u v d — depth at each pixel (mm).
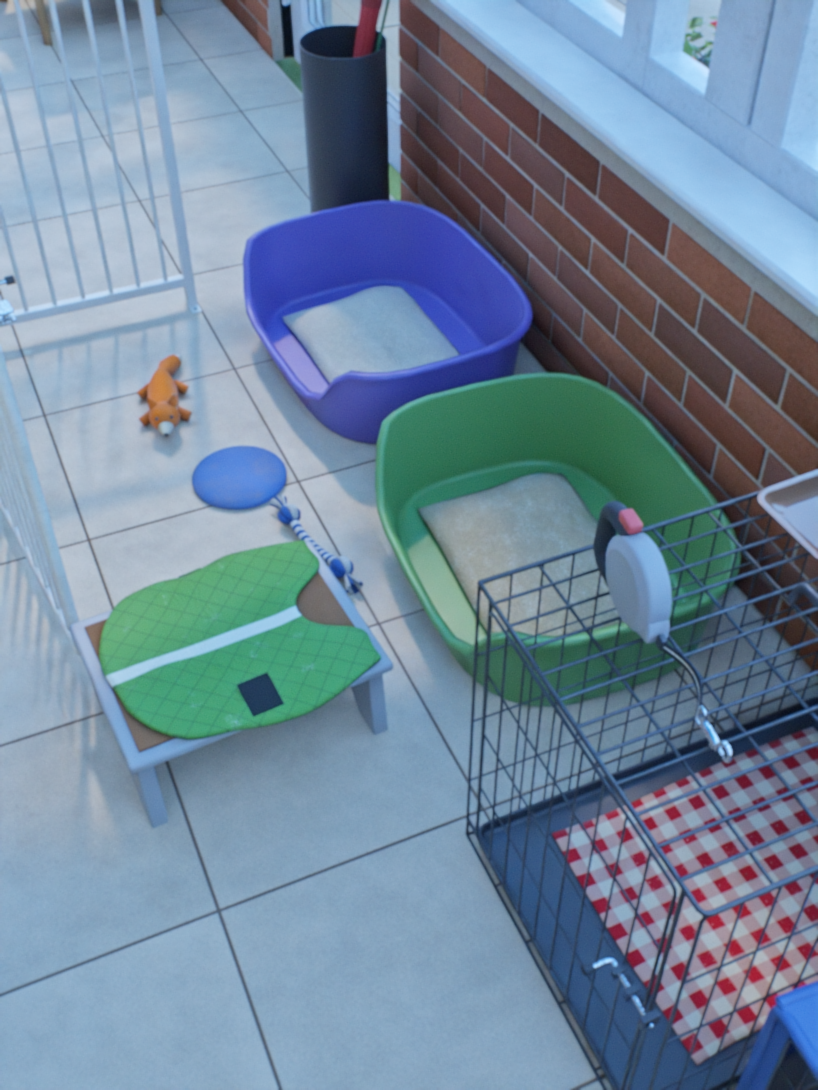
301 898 1657
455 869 1688
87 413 2448
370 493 2266
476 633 1430
